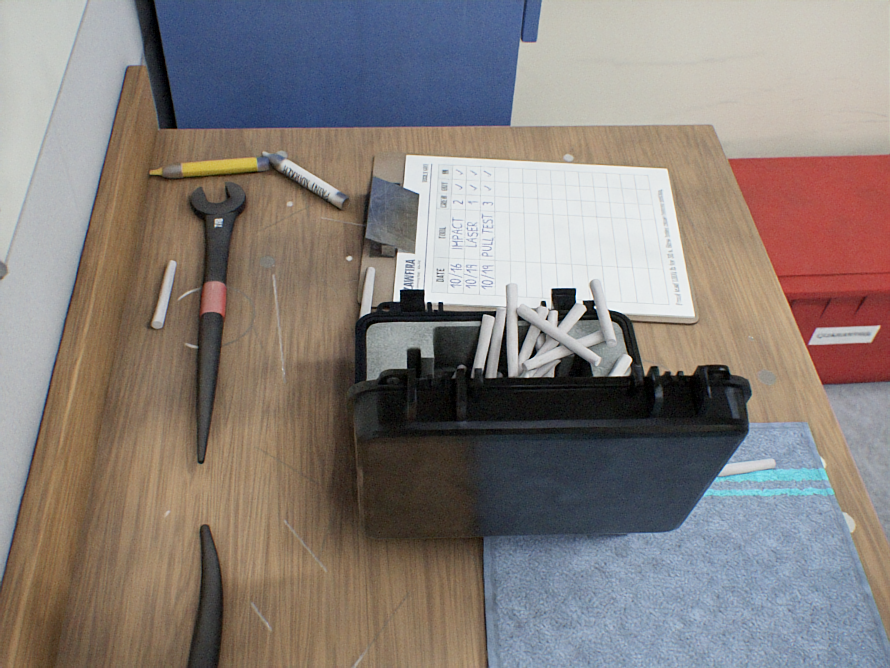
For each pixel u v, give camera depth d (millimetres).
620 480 596
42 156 751
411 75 1162
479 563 754
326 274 954
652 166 1080
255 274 950
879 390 2099
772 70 2003
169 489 787
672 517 654
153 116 1067
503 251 977
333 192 1011
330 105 1185
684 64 1977
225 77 1147
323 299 932
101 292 834
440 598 734
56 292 777
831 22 1931
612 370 782
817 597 742
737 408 548
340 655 702
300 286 942
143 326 900
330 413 843
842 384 2106
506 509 629
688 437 547
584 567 751
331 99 1179
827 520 787
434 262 963
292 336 900
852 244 1936
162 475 795
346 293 938
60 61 734
